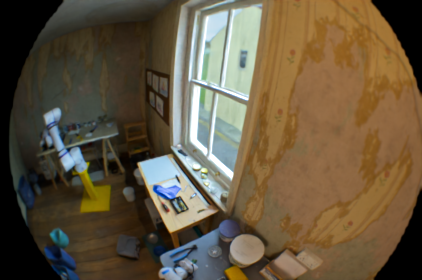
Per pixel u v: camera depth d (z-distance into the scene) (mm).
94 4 709
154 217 1549
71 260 771
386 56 206
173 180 1458
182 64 1424
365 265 281
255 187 877
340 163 464
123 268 1097
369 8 144
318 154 540
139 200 2025
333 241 486
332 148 485
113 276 951
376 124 321
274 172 745
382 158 312
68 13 534
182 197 1295
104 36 1720
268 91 674
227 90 1158
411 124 178
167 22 1395
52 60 1214
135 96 2636
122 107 2570
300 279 643
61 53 1299
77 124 1946
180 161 1734
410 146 190
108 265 1050
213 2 904
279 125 670
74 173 1412
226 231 950
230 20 950
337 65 392
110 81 2205
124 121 2714
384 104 278
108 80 2173
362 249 338
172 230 1001
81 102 2001
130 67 2315
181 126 1769
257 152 814
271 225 819
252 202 922
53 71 1338
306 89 525
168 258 800
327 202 522
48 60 1138
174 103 1584
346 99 402
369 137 353
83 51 1605
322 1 313
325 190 528
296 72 538
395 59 170
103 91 2202
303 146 591
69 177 1978
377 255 237
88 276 766
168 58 1509
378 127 316
